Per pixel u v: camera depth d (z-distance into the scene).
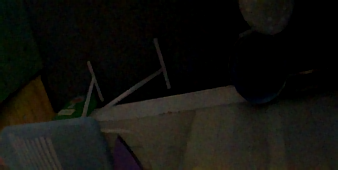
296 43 1.088
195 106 1.292
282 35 1.102
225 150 0.911
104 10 1.394
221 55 1.271
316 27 1.008
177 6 1.237
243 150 0.868
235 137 0.955
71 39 1.585
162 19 1.298
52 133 0.626
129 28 1.391
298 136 0.790
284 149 0.772
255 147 0.853
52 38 1.653
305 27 1.034
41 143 0.685
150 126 1.299
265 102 1.080
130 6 1.330
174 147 1.056
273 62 1.139
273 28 0.766
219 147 0.942
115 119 1.531
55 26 1.592
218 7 1.166
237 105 1.159
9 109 1.488
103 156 0.568
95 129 0.545
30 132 0.693
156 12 1.292
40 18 1.617
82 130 0.556
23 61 1.562
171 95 1.490
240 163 0.815
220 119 1.113
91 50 1.561
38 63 1.764
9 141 0.842
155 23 1.322
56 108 2.001
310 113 0.862
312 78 1.047
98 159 0.583
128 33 1.408
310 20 1.008
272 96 1.002
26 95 1.684
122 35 1.427
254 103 1.112
